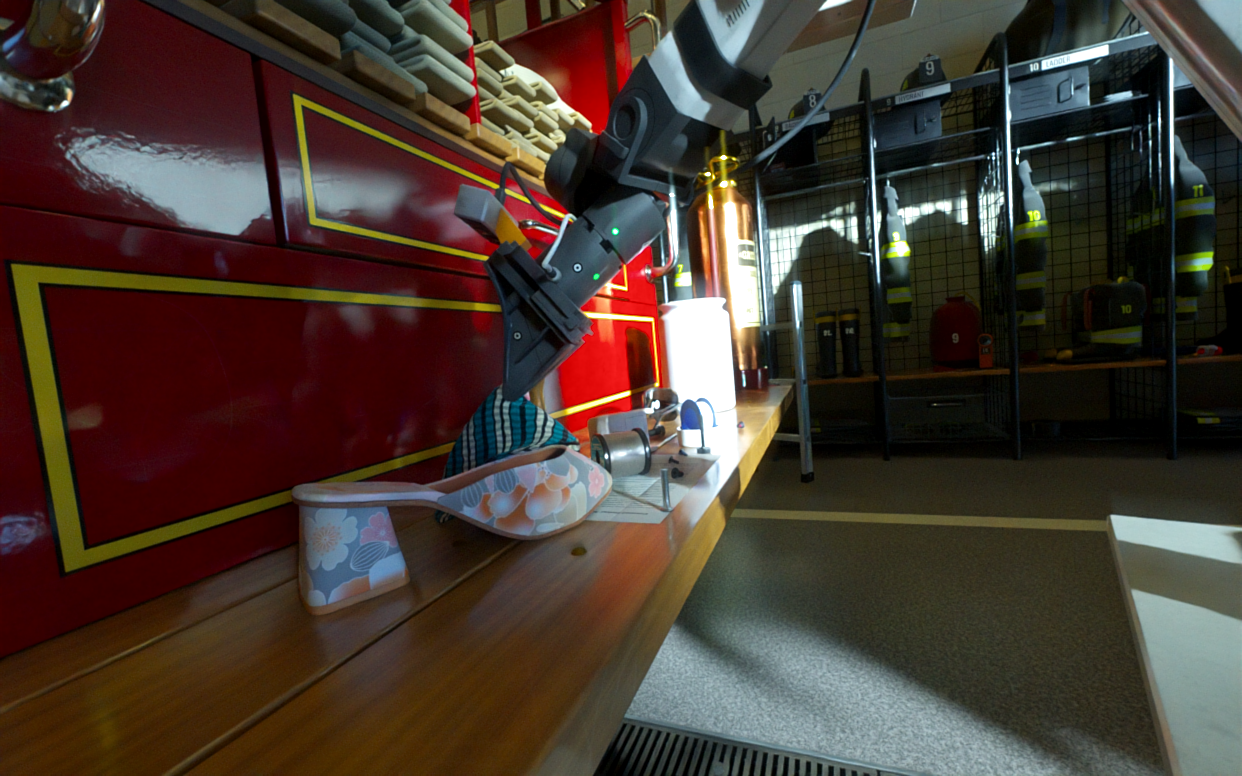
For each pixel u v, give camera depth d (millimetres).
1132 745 843
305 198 437
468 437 463
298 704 210
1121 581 245
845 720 953
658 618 283
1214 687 166
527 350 435
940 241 3059
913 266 3124
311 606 289
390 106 577
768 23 314
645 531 373
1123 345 2418
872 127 2714
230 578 355
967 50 2916
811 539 1808
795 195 3329
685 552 340
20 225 283
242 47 400
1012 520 1814
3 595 270
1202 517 1696
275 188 418
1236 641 187
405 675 223
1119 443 2702
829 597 1401
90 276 309
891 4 1203
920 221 3087
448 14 726
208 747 191
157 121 345
